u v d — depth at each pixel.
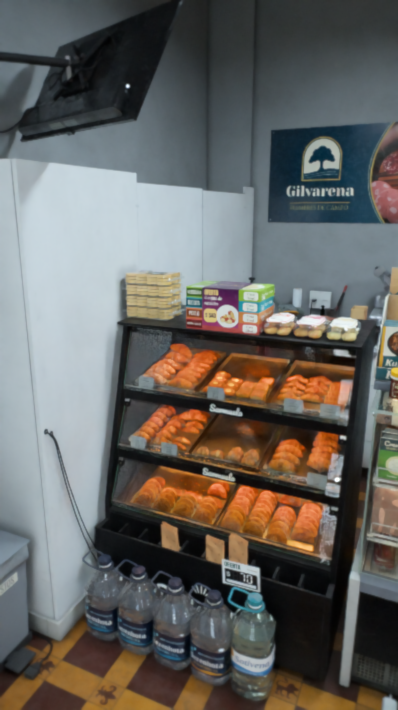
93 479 2.215
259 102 3.548
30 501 1.980
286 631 1.894
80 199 1.918
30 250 1.710
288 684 1.915
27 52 2.071
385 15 3.113
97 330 2.115
